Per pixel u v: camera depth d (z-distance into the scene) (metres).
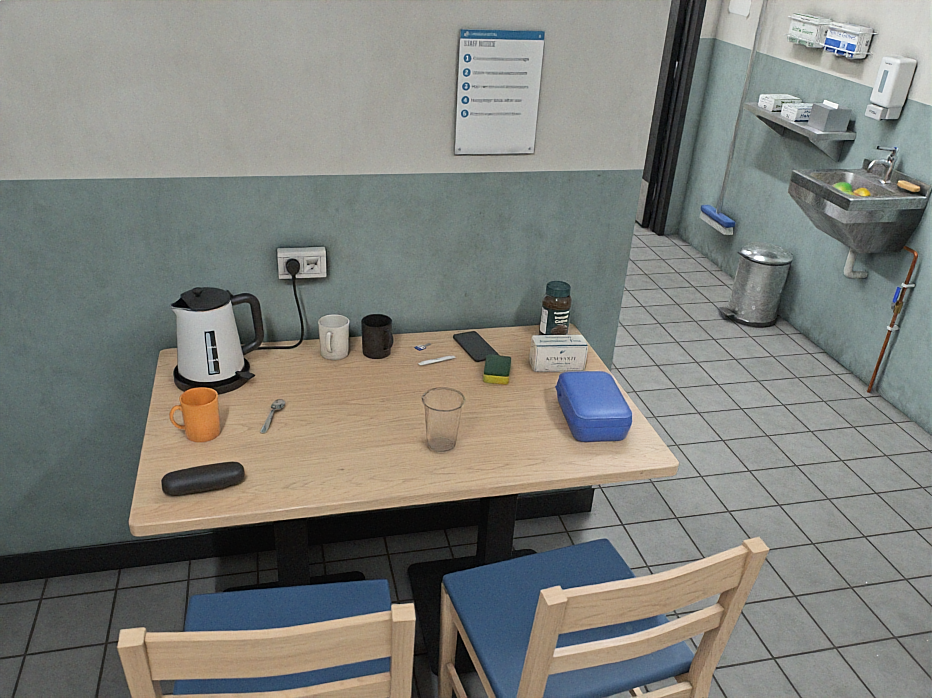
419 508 2.603
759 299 4.052
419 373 2.074
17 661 2.138
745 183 4.481
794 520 2.807
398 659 1.304
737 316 4.150
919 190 3.281
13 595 2.332
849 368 3.772
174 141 1.893
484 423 1.890
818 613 2.436
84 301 2.027
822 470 3.073
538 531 2.686
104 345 2.095
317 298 2.170
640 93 2.103
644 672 1.649
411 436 1.828
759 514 2.825
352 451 1.767
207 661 1.226
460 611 1.768
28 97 1.779
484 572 1.870
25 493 2.250
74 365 2.102
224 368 1.927
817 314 3.966
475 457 1.772
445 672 1.982
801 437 3.262
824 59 3.797
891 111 3.348
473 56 1.947
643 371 3.664
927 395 3.333
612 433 1.836
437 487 1.674
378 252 2.147
